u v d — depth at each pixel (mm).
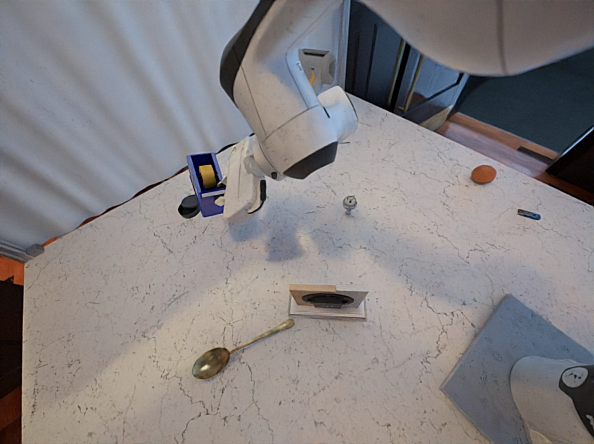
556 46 90
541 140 1857
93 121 599
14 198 576
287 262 587
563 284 495
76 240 692
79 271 625
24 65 465
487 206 634
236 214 365
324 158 262
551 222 587
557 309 468
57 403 446
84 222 1760
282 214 681
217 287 563
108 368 476
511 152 1804
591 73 2420
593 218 583
